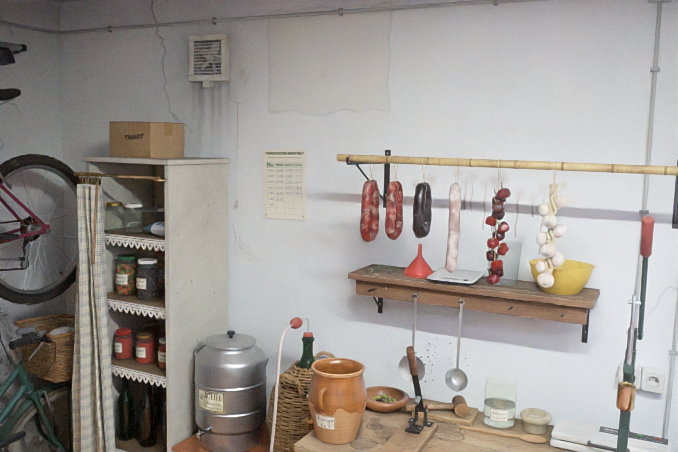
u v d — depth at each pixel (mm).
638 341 2299
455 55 2484
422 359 2668
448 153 2535
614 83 2251
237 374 2665
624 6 2212
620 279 2306
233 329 3071
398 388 2728
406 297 2450
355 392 2216
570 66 2308
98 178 2711
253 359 2716
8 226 3197
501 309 2296
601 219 2314
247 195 2962
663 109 2192
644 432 2319
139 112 3191
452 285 2338
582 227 2345
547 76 2346
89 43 3291
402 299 2458
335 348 2841
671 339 2251
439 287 2357
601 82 2269
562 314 2163
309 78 2765
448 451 2214
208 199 2865
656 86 2194
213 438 2723
